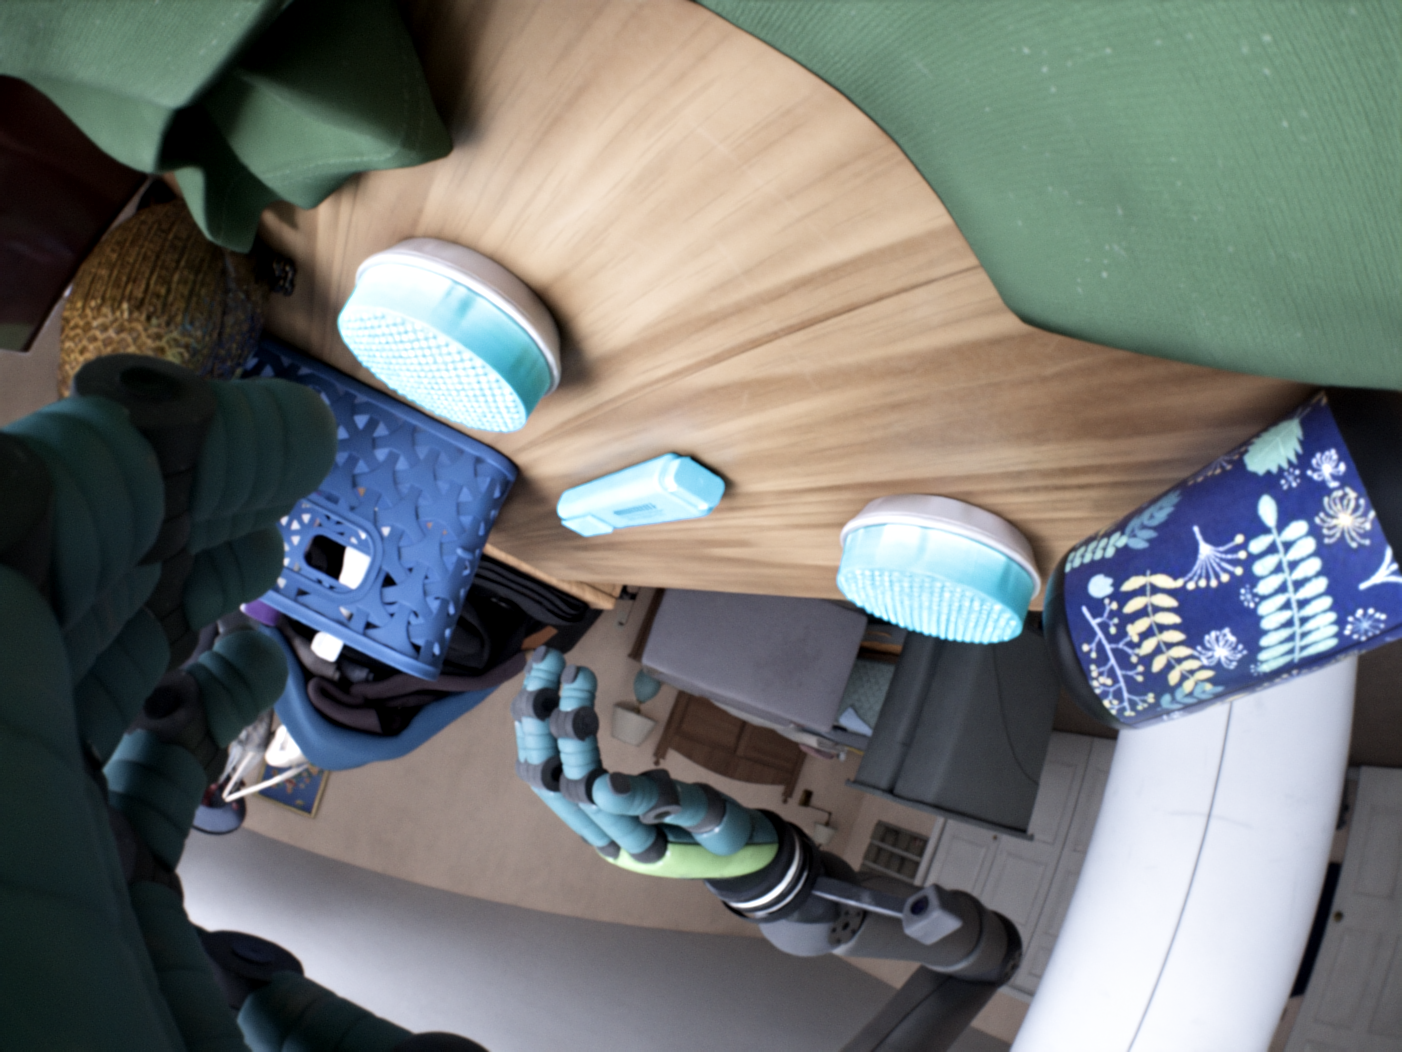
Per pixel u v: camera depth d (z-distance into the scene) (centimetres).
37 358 46.4
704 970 364.3
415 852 323.4
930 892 28.9
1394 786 210.4
